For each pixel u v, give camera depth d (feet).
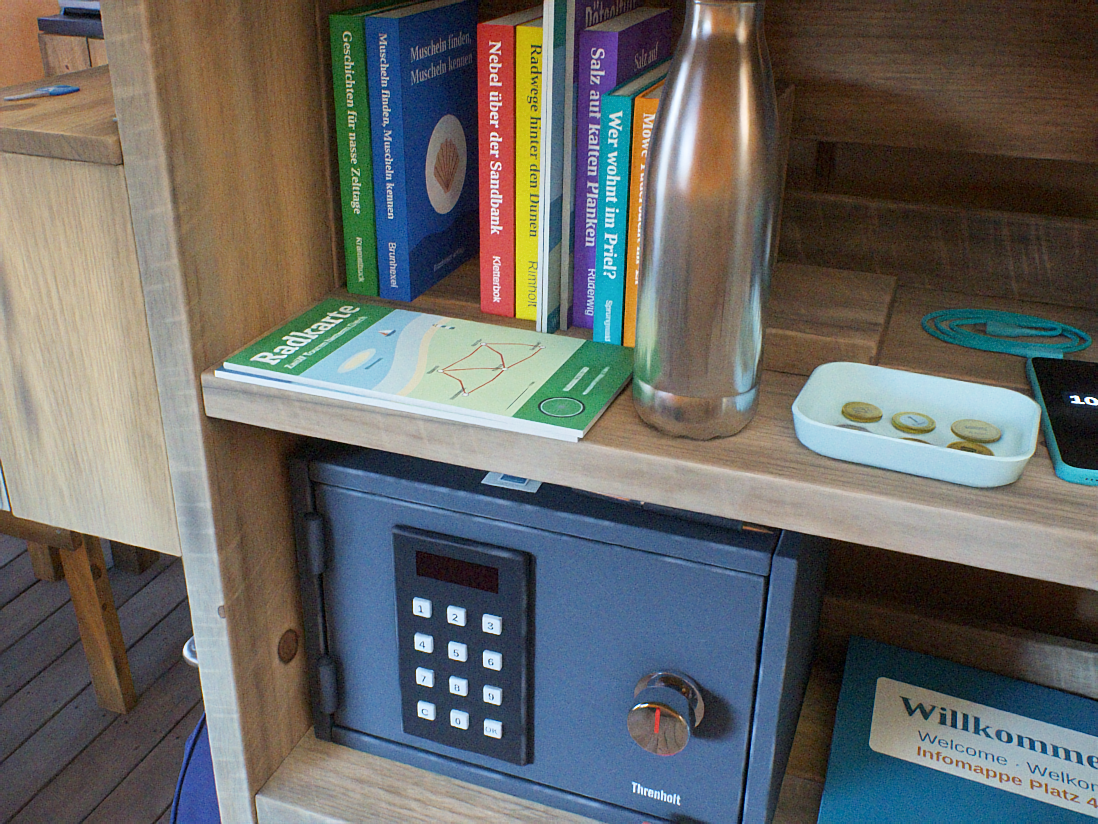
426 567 2.541
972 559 1.847
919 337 2.475
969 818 2.599
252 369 2.243
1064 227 2.578
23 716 6.874
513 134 2.385
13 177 2.239
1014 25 2.388
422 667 2.674
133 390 2.356
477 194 2.904
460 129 2.745
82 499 2.546
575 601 2.465
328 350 2.320
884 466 1.929
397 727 2.824
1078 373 2.237
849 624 3.194
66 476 2.535
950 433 2.045
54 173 2.198
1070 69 2.384
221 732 2.692
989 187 2.852
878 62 2.510
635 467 2.005
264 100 2.343
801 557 2.252
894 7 2.455
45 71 12.243
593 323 2.496
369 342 2.360
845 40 2.516
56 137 2.136
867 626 3.176
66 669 7.266
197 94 2.141
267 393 2.239
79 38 11.916
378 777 2.824
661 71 2.404
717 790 2.537
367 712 2.841
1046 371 2.244
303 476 2.592
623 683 2.510
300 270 2.578
